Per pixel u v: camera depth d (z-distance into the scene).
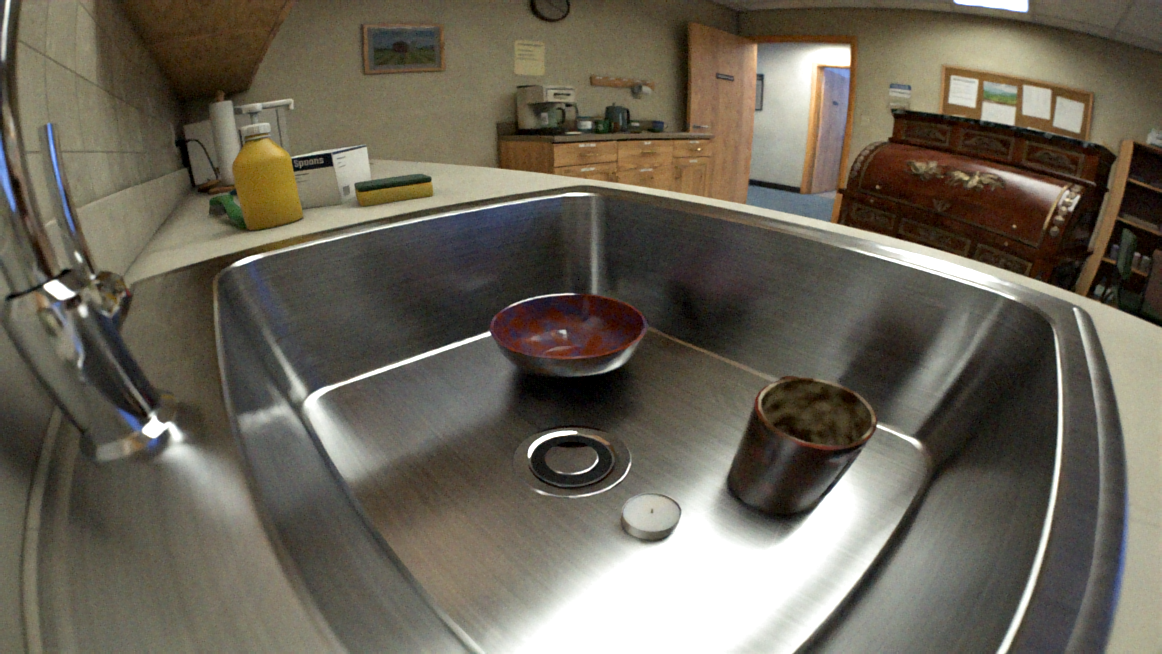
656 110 3.201
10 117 0.053
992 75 2.013
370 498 0.293
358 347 0.439
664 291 0.513
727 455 0.339
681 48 3.039
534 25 2.239
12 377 0.098
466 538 0.264
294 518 0.124
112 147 0.355
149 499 0.094
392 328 0.458
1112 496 0.075
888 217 1.300
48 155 0.096
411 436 0.364
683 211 0.454
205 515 0.094
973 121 1.025
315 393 0.414
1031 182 0.839
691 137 2.809
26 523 0.065
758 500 0.275
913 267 0.302
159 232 0.511
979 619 0.068
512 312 0.483
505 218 0.497
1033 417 0.156
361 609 0.103
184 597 0.065
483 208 0.475
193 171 1.173
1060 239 0.754
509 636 0.191
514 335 0.483
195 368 0.170
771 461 0.252
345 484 0.303
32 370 0.081
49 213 0.183
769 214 0.447
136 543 0.076
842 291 0.356
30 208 0.072
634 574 0.237
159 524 0.086
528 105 2.350
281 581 0.079
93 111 0.276
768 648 0.173
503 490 0.309
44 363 0.081
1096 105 1.503
